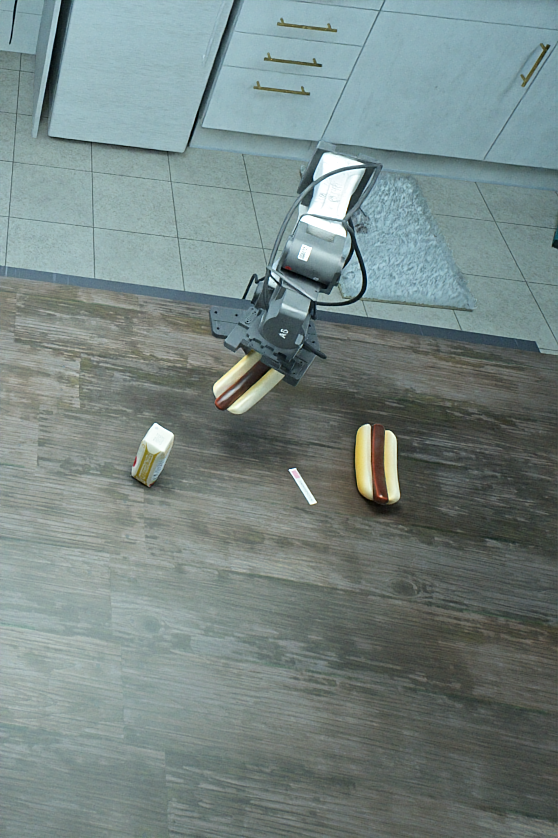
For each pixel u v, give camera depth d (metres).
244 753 1.267
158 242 3.276
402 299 3.162
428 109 3.446
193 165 3.619
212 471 1.569
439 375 1.783
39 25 3.973
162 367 1.718
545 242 3.509
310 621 1.406
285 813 1.225
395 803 1.251
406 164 3.701
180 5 3.178
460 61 3.307
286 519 1.522
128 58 3.329
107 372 1.695
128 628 1.364
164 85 3.396
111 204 3.397
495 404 1.748
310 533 1.509
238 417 1.656
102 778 1.226
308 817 1.226
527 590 1.488
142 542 1.462
